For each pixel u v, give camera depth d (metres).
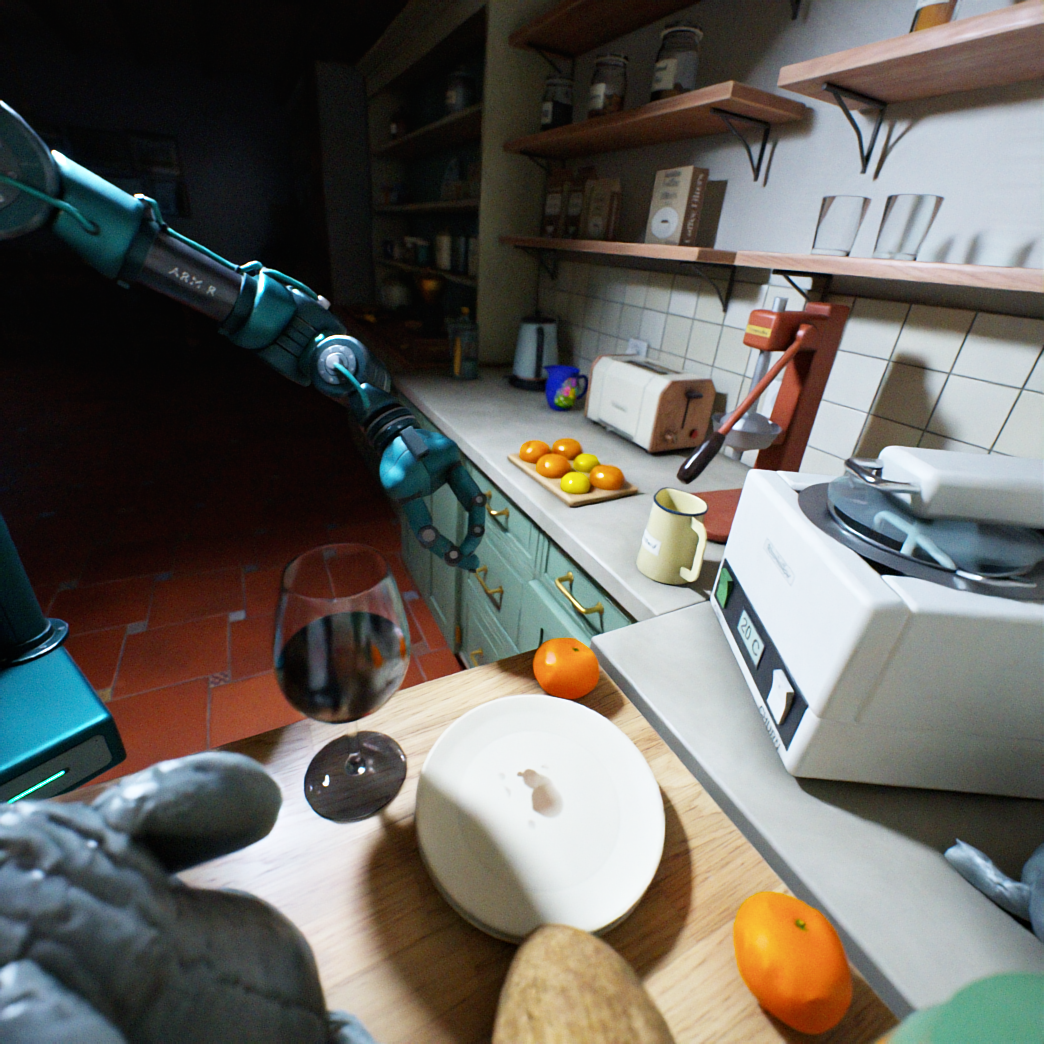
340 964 0.332
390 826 0.412
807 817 0.457
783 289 1.099
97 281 4.583
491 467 1.136
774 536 0.545
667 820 0.435
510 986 0.278
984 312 0.812
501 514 1.193
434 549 0.555
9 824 0.195
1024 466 0.478
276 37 4.529
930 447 0.900
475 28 1.957
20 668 0.650
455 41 2.104
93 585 2.024
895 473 0.487
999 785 0.469
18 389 4.043
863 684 0.423
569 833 0.403
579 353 1.800
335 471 3.151
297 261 4.962
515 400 1.601
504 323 2.004
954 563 0.464
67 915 0.187
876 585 0.411
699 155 1.270
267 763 0.452
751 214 1.167
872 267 0.760
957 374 0.852
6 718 0.586
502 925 0.335
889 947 0.374
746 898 0.386
